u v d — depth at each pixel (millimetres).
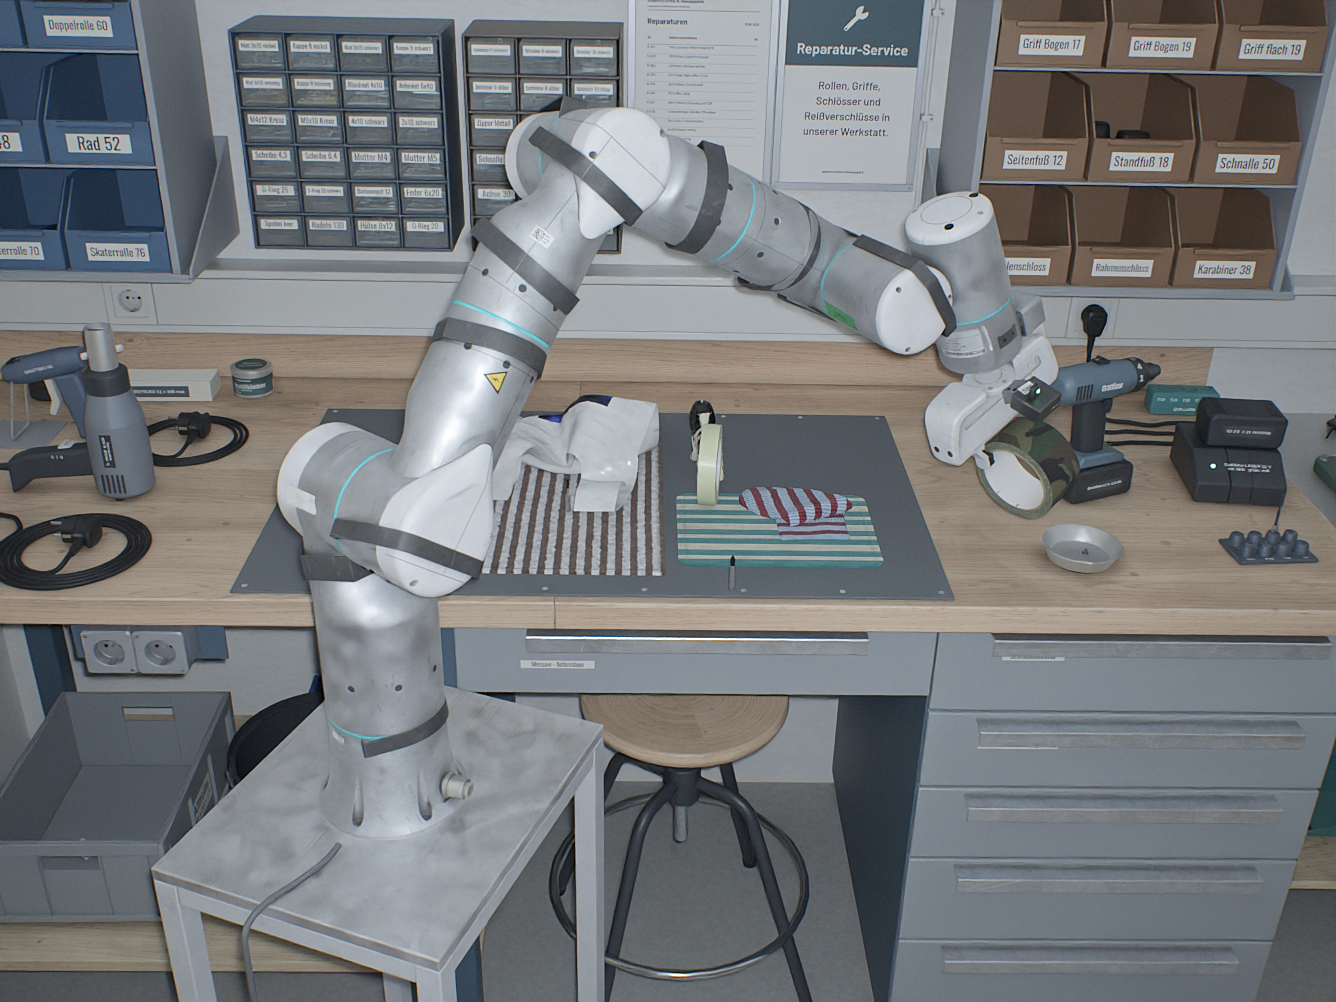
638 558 1768
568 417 2002
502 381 1240
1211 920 1989
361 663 1326
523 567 1741
